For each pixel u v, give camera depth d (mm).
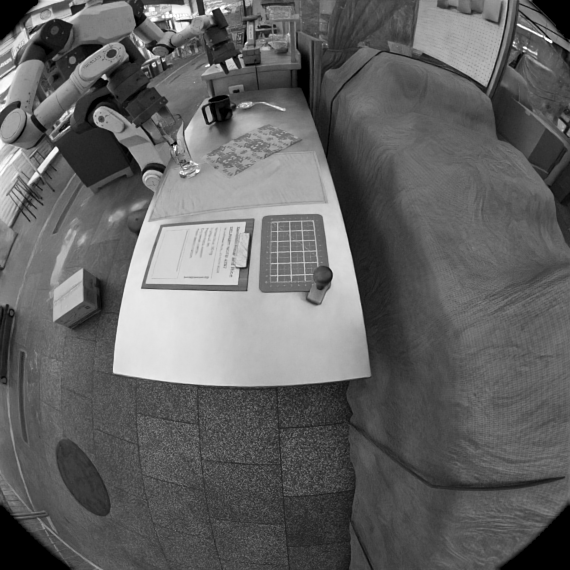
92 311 1135
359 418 698
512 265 273
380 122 479
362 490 518
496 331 208
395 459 345
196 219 496
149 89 339
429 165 372
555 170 1459
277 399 956
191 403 948
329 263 429
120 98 305
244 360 356
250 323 384
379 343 546
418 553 120
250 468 796
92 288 1164
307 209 491
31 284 1319
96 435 804
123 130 531
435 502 183
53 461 600
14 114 113
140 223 1049
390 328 475
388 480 382
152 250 460
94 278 1228
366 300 671
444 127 377
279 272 422
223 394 971
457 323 265
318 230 460
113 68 238
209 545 519
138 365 350
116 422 866
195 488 725
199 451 831
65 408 852
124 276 1290
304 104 764
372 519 382
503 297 214
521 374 155
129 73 268
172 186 559
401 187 404
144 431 860
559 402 83
